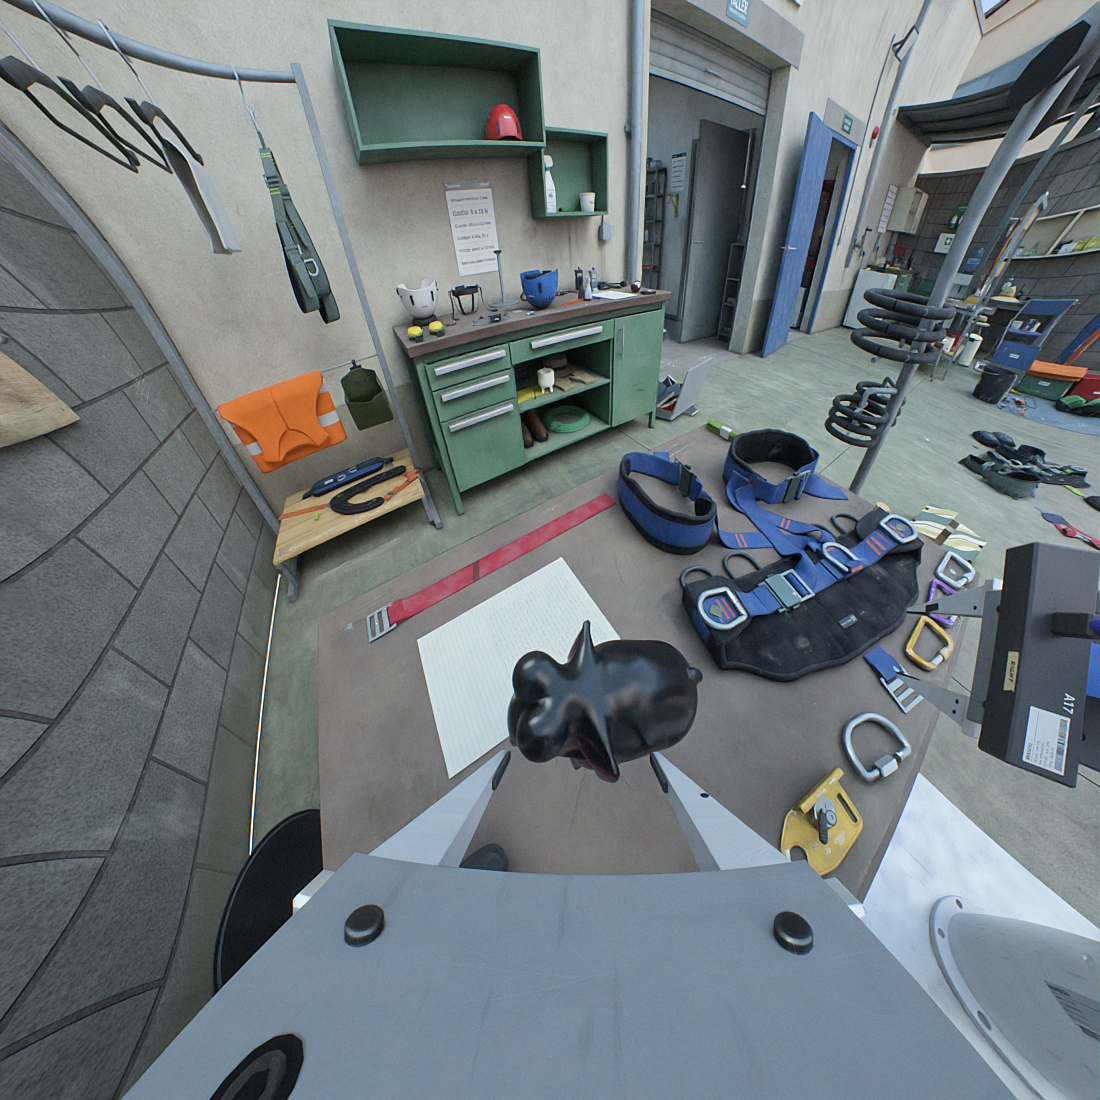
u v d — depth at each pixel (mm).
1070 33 448
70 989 458
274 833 660
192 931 604
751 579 540
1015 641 157
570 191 1963
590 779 371
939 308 709
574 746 158
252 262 1310
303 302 1175
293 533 1569
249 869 611
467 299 1973
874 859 285
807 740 377
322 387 1480
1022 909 332
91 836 518
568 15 1487
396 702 443
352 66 1165
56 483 652
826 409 2783
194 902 630
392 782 373
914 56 3179
